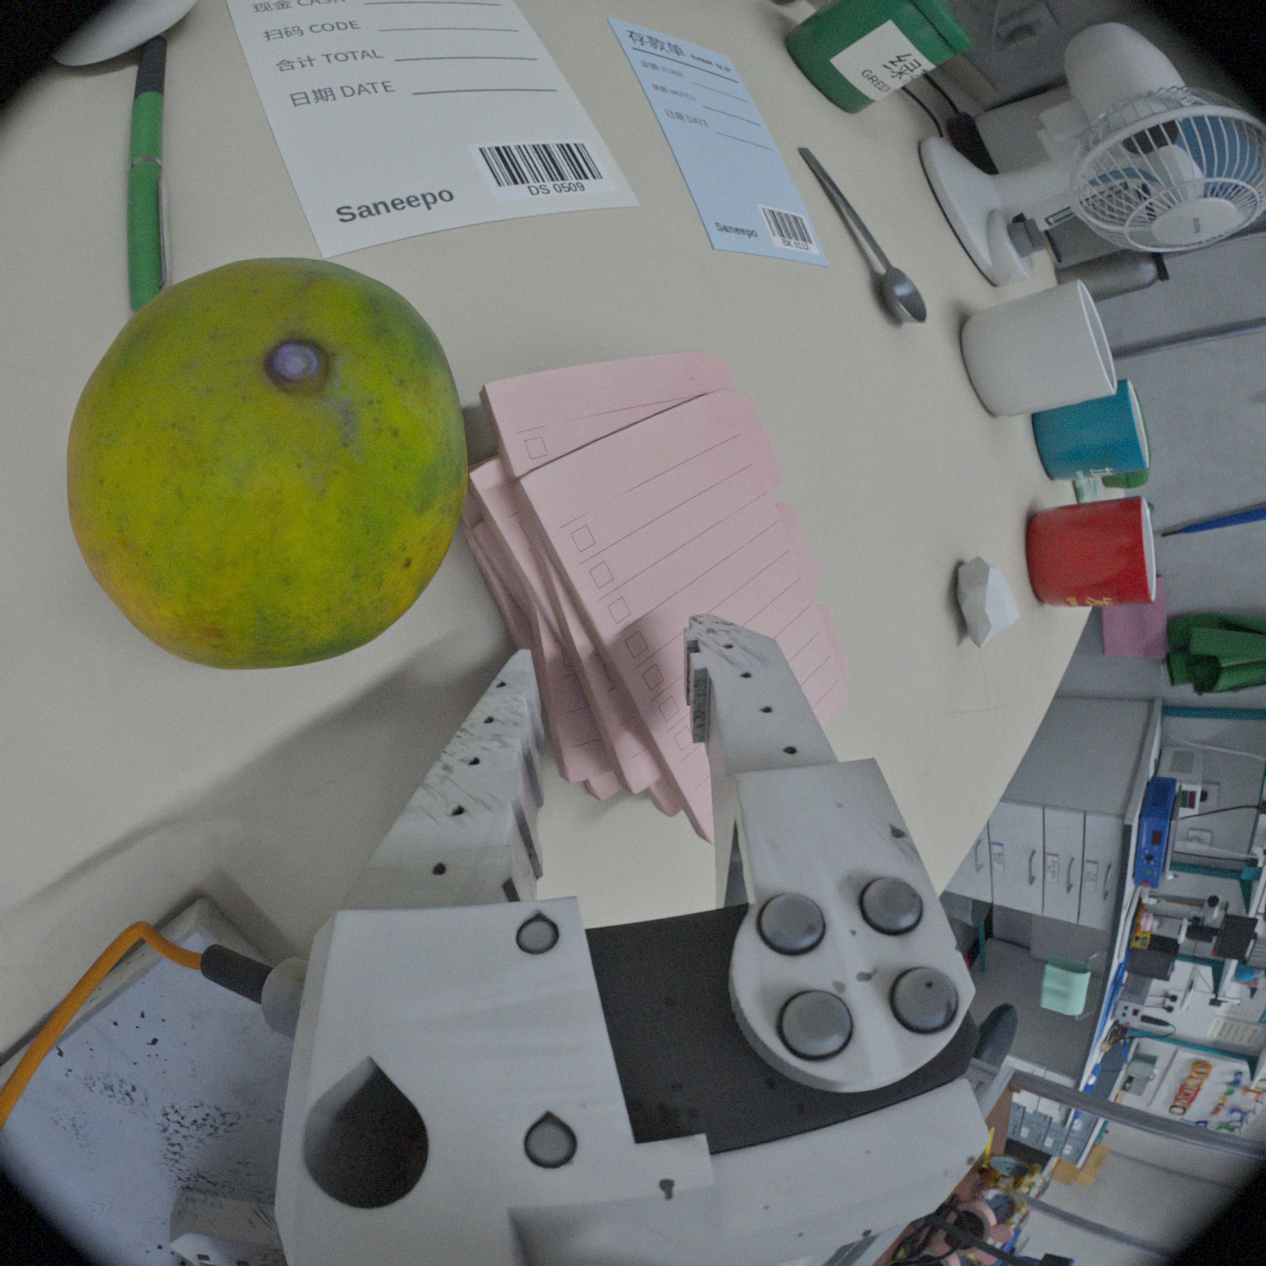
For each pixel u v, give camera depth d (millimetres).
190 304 60
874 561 247
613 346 171
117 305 90
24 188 65
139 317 60
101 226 83
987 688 323
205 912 98
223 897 108
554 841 159
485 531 137
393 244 131
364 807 130
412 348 81
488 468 120
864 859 51
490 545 137
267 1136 91
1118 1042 1599
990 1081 782
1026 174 308
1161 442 1003
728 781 69
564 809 161
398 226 129
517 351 153
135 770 99
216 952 60
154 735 102
